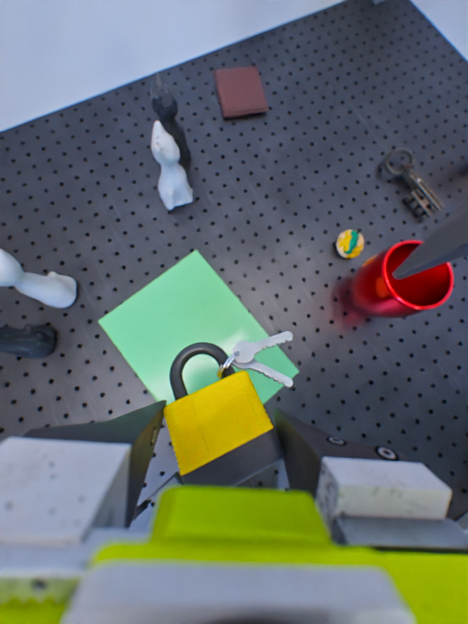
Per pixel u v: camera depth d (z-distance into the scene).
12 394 0.305
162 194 0.344
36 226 0.353
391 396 0.327
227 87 0.408
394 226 0.380
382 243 0.373
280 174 0.390
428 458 0.313
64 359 0.317
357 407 0.322
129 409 0.308
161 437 0.303
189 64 0.428
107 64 0.378
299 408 0.318
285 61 0.440
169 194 0.333
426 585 0.057
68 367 0.315
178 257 0.358
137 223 0.361
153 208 0.367
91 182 0.371
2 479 0.059
